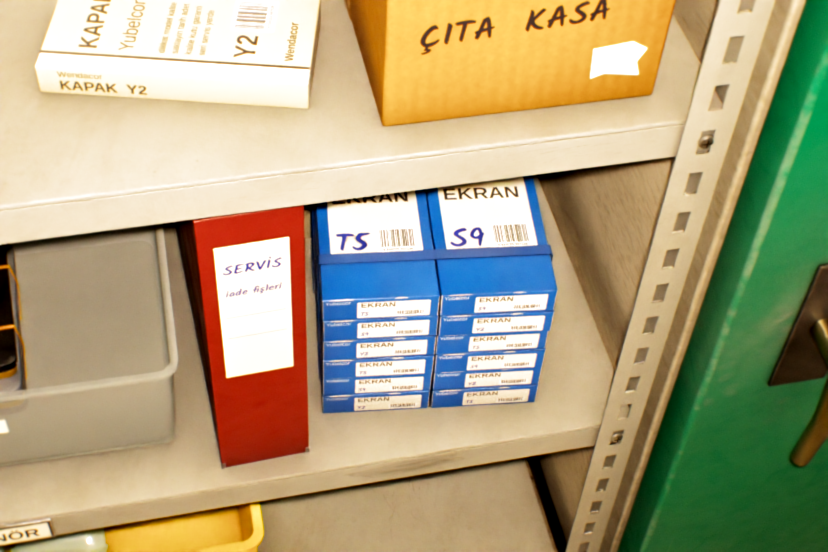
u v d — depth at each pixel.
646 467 1.219
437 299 1.035
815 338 1.012
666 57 0.912
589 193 1.262
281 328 0.980
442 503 1.513
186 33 0.876
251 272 0.924
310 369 1.173
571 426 1.144
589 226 1.275
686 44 0.922
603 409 1.157
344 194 0.856
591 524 1.330
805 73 0.824
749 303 0.981
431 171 0.857
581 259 1.314
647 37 0.843
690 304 1.053
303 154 0.838
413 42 0.806
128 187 0.814
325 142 0.846
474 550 1.475
